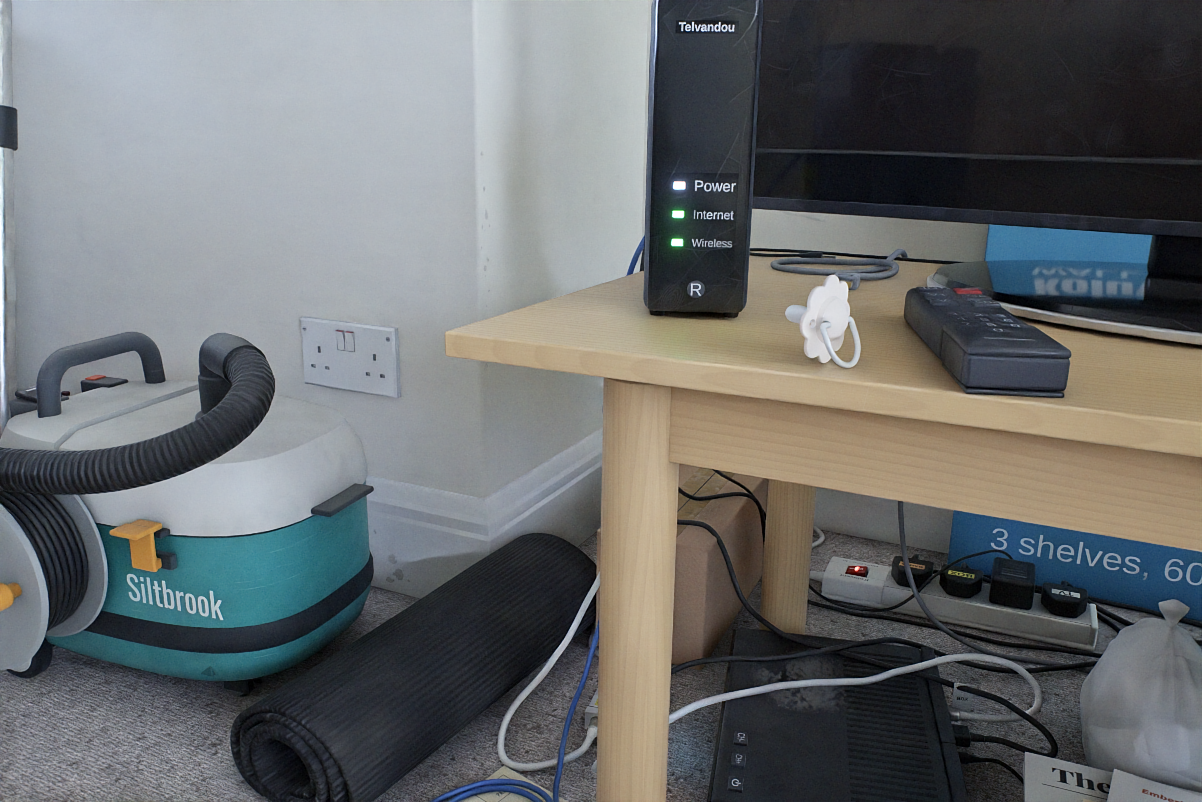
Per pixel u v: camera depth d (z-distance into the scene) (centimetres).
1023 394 49.0
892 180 83.4
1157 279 73.3
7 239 124.6
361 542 106.7
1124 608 123.2
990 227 120.1
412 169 110.8
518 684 104.8
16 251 145.3
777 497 105.6
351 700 84.9
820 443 58.6
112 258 136.4
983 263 85.3
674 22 62.2
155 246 132.0
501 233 113.2
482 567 109.3
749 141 63.9
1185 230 71.5
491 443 117.4
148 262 133.4
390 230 114.2
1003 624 115.9
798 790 80.3
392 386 118.4
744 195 64.8
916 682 96.3
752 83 62.9
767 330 64.4
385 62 109.0
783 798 79.3
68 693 102.0
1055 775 74.7
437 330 114.6
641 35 140.4
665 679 68.3
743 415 60.4
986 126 78.7
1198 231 71.0
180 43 121.5
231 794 87.0
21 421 100.8
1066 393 49.8
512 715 99.3
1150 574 121.4
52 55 132.0
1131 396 49.4
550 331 63.1
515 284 117.6
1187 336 60.5
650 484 63.3
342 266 118.6
